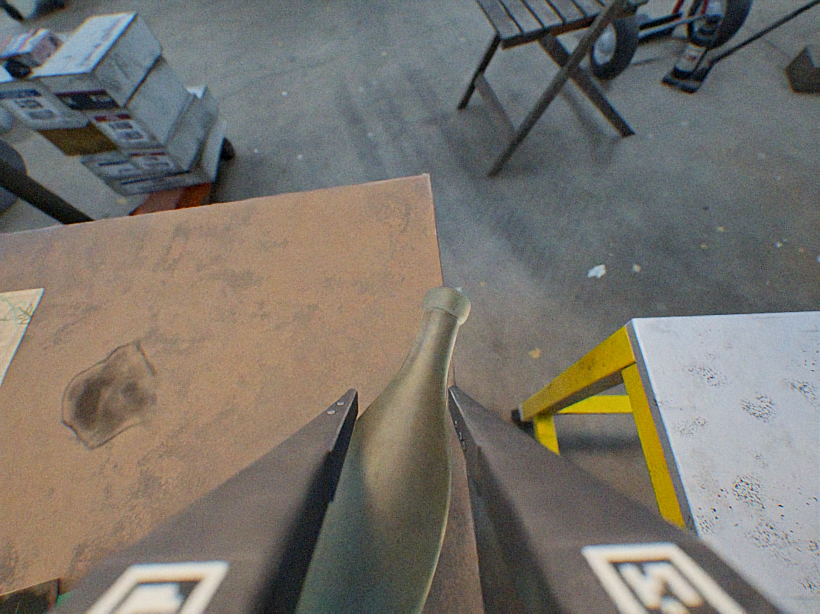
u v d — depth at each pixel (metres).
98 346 0.318
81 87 0.788
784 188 1.067
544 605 0.064
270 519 0.078
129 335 0.319
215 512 0.081
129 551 0.069
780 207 1.040
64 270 0.366
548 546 0.068
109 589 0.061
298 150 1.434
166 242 0.366
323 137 1.451
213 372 0.292
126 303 0.336
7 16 2.494
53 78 0.775
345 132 1.448
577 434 0.837
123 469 0.265
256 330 0.304
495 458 0.104
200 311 0.321
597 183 1.165
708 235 1.028
